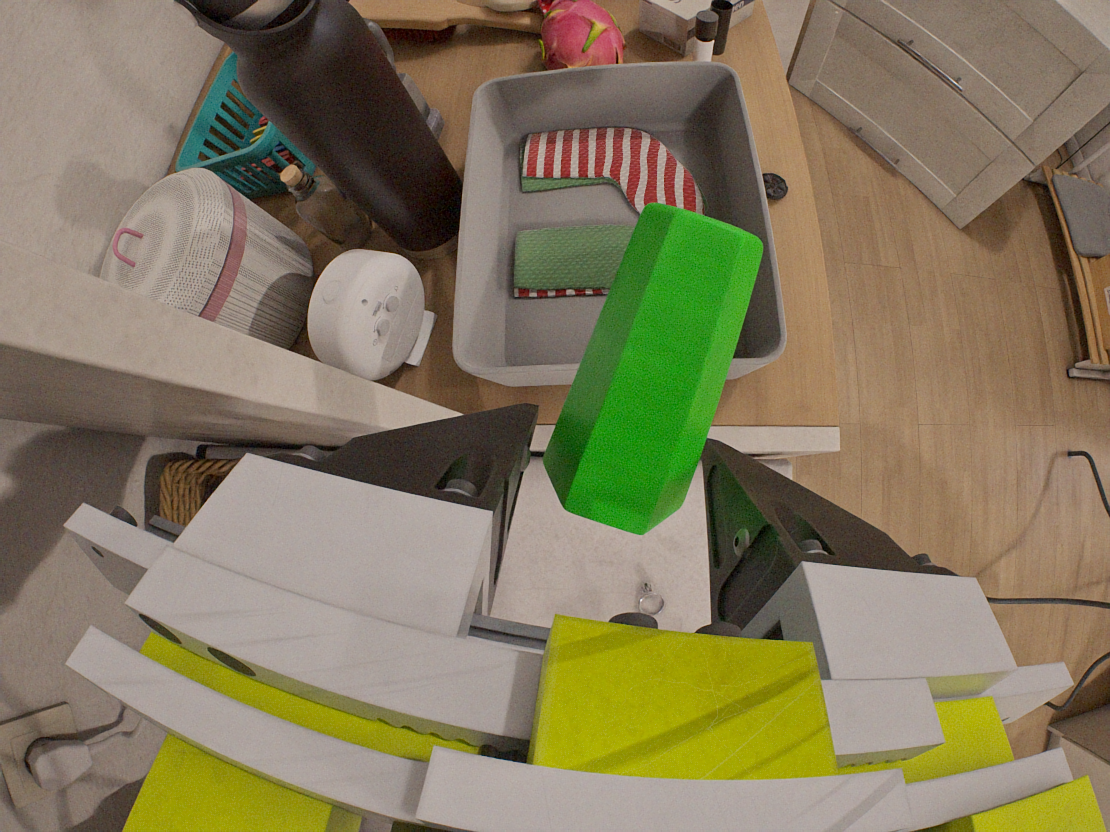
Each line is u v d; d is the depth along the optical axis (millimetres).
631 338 93
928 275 1136
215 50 361
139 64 272
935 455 1083
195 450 427
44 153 208
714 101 311
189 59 330
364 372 295
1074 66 494
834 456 1125
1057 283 1064
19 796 148
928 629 57
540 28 329
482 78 380
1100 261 895
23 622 208
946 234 1139
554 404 334
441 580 55
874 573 66
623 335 95
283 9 134
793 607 65
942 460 1078
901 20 765
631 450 102
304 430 214
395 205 277
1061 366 1039
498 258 344
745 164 280
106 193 282
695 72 286
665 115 333
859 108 1118
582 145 342
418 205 288
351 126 202
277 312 328
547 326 337
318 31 152
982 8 576
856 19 865
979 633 57
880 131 1117
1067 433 1016
